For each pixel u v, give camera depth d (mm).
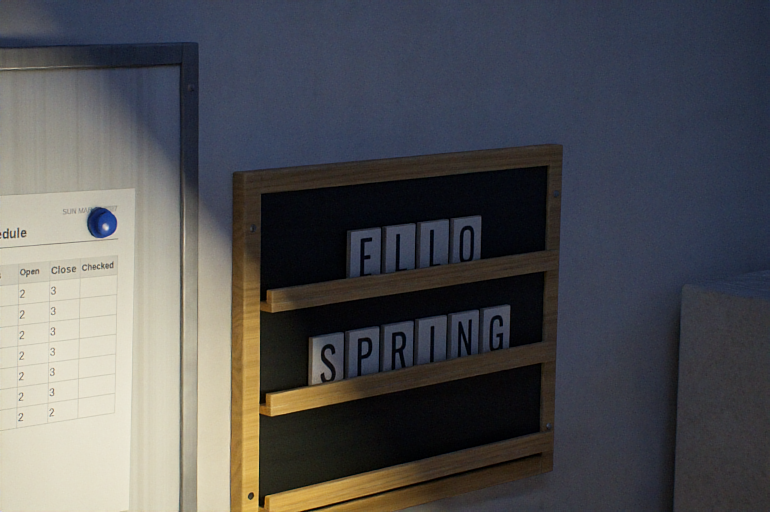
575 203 2103
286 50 1800
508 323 2021
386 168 1880
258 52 1778
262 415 1817
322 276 1847
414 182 1914
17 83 1597
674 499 2231
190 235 1732
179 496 1767
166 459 1751
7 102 1593
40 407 1651
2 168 1597
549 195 2047
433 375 1939
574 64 2074
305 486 1865
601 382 2171
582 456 2164
